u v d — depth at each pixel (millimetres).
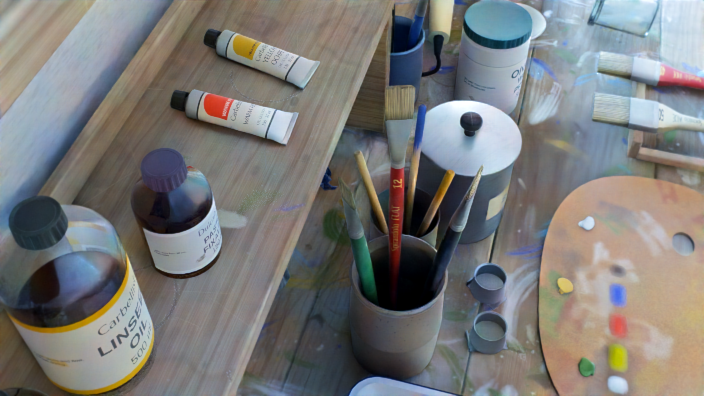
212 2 813
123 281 470
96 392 512
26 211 434
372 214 823
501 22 955
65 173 621
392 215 708
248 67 746
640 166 980
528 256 893
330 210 937
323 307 850
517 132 844
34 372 541
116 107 677
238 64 749
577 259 883
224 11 803
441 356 811
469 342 813
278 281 604
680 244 902
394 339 725
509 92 1001
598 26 1162
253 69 744
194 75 739
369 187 756
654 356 803
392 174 678
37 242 428
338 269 882
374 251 748
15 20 208
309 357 811
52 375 501
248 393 785
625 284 861
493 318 818
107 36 709
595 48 1129
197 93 683
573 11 1185
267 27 785
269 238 616
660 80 1021
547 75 1091
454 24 1164
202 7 807
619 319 830
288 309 849
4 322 567
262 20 793
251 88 727
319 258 892
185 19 775
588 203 935
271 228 622
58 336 456
